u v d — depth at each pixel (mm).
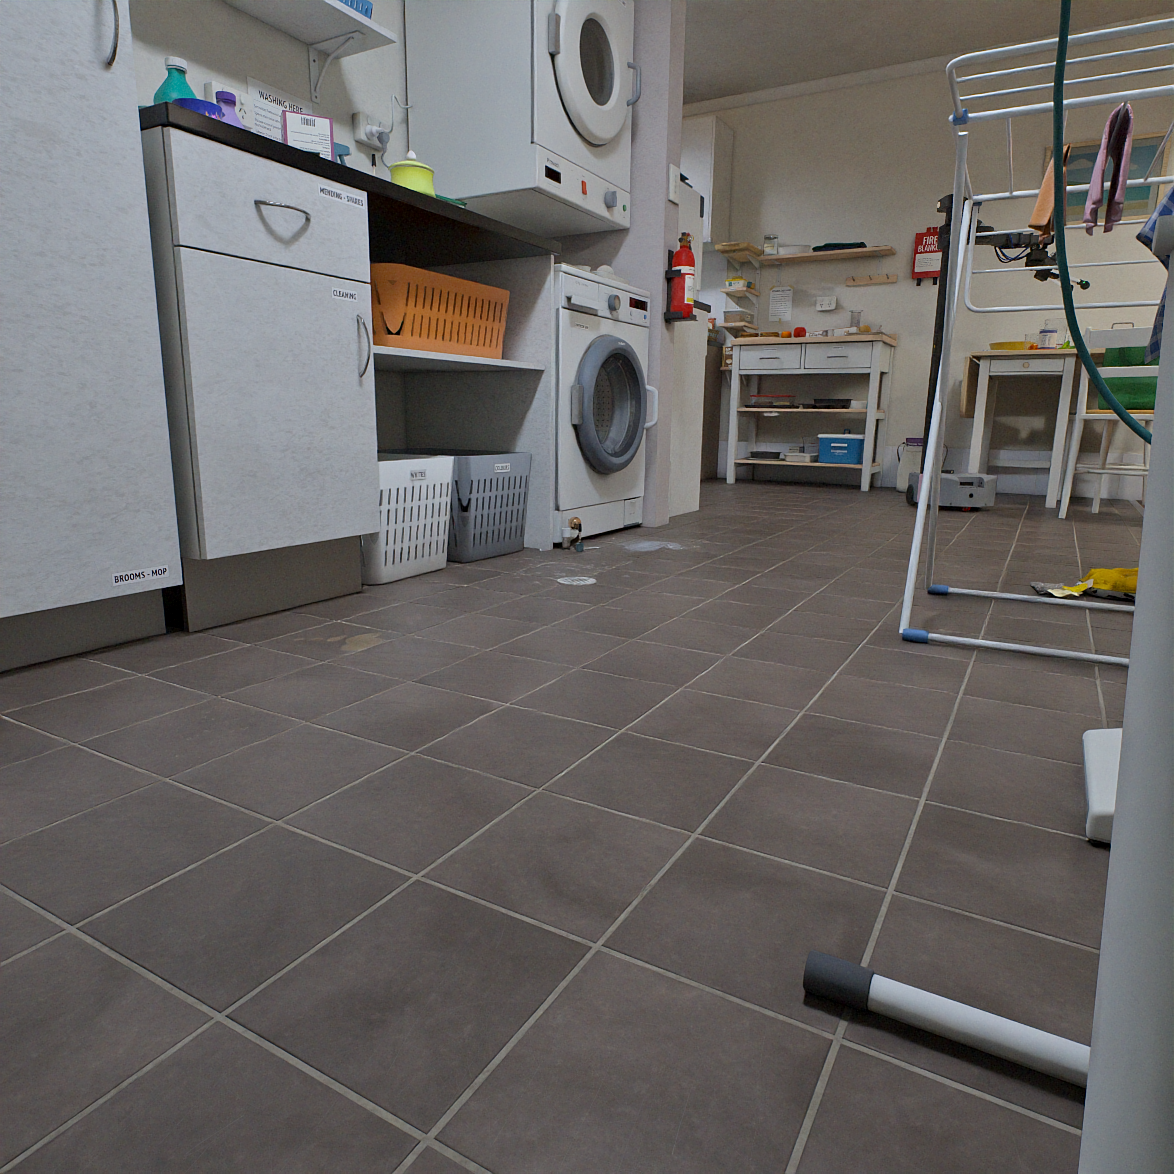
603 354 2530
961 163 1363
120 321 1299
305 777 920
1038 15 3980
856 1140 468
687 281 2836
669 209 2832
